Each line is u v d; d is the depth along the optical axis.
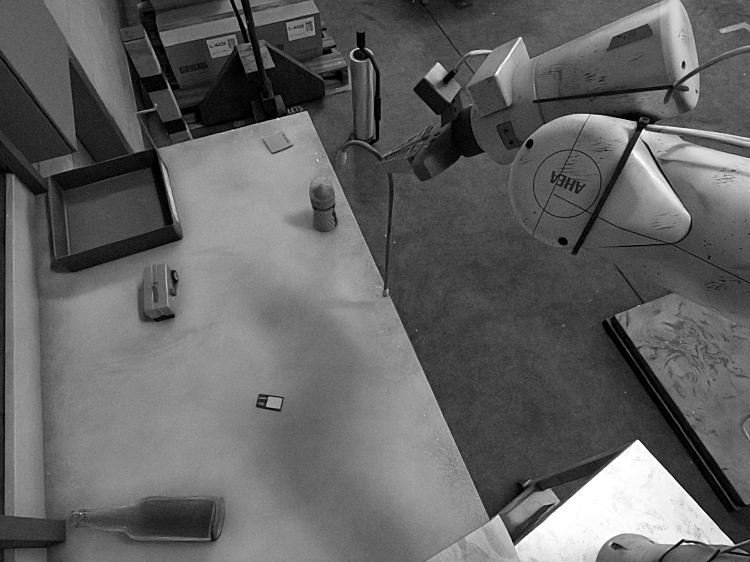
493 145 0.505
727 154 0.314
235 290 1.044
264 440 0.887
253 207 1.158
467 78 2.760
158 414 0.910
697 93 0.414
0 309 0.951
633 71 0.398
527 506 1.448
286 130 1.288
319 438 0.889
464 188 2.352
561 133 0.336
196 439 0.888
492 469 1.707
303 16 2.439
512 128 0.482
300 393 0.931
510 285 2.081
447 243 2.190
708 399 1.741
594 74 0.417
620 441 1.756
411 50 2.887
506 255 2.158
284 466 0.864
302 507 0.831
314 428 0.898
